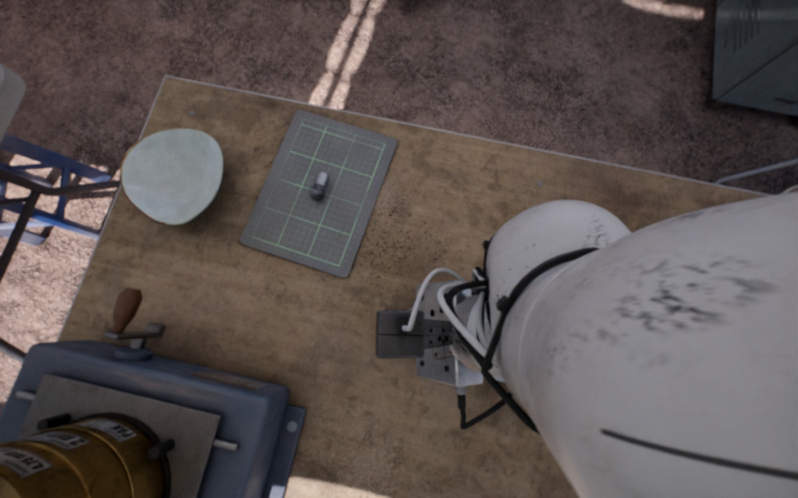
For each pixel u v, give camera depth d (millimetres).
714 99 1400
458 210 512
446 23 1524
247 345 473
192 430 359
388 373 466
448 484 439
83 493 268
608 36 1509
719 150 1399
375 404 458
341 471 442
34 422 361
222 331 477
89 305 485
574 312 65
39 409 364
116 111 1440
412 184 520
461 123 1426
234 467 363
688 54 1489
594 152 1399
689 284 50
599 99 1447
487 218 509
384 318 294
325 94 1454
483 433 450
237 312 482
